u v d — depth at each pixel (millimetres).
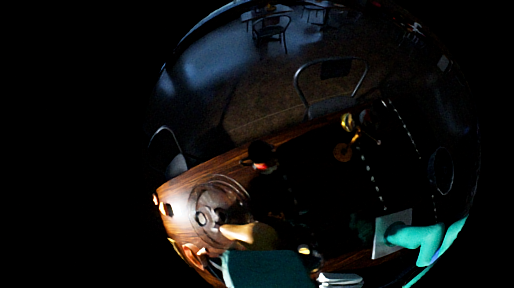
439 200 592
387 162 634
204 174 543
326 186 582
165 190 469
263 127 1615
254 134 1582
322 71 801
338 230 530
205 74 1836
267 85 1797
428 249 233
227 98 1700
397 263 471
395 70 2194
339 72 854
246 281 84
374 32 2733
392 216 544
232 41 2171
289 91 1788
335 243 511
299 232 517
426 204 582
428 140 702
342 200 569
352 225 539
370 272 460
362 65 2094
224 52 2033
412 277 515
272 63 1939
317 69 1953
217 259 130
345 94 1848
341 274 441
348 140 648
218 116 1613
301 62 1980
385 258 487
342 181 593
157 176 1213
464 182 1653
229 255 132
